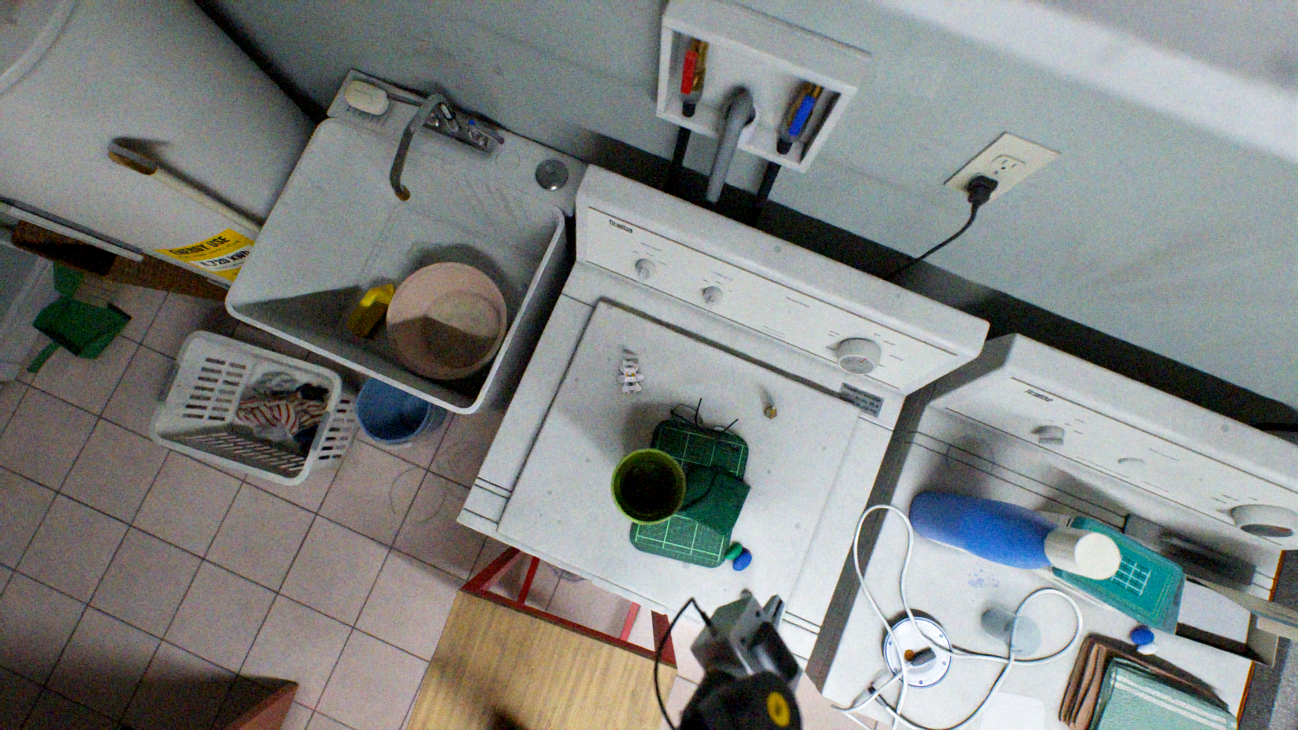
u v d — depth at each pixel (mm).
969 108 554
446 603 1728
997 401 801
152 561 1746
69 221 895
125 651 1711
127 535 1756
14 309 1751
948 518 758
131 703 1692
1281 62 187
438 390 1070
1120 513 866
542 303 1086
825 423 861
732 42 540
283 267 1055
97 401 1812
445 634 803
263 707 1538
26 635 1718
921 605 849
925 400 898
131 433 1798
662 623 984
